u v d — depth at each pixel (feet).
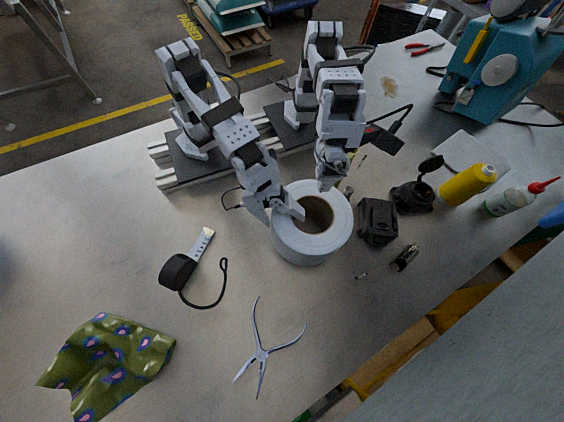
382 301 1.486
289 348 1.348
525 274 1.246
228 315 1.407
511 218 1.800
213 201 1.734
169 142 1.763
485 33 1.816
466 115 2.159
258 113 1.968
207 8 6.283
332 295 1.487
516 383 0.682
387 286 1.529
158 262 1.521
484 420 0.636
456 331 1.128
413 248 1.557
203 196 1.748
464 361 0.899
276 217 1.326
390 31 6.668
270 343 1.354
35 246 1.526
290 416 1.215
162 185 1.627
